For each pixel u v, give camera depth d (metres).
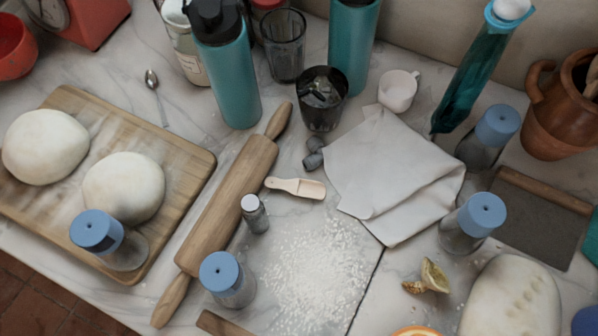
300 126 0.732
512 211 0.649
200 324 0.532
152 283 0.624
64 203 0.660
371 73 0.776
